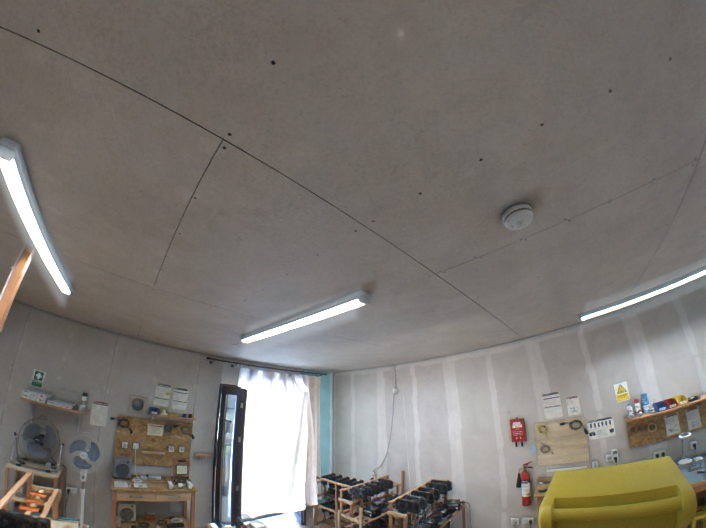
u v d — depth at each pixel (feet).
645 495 1.768
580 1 0.723
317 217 2.595
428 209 2.478
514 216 2.325
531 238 2.877
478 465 8.264
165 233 2.740
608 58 0.946
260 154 1.879
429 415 10.748
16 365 5.100
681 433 3.402
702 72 0.645
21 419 4.581
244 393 9.419
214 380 10.959
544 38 0.985
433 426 10.387
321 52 1.224
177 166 1.900
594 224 2.533
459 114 1.555
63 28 0.728
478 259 3.361
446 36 1.103
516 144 1.717
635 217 2.315
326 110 1.573
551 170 1.899
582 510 2.302
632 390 5.342
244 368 11.487
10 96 0.903
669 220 2.255
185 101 1.407
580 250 3.102
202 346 9.378
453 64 1.248
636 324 5.903
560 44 0.986
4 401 4.313
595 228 2.604
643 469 2.359
